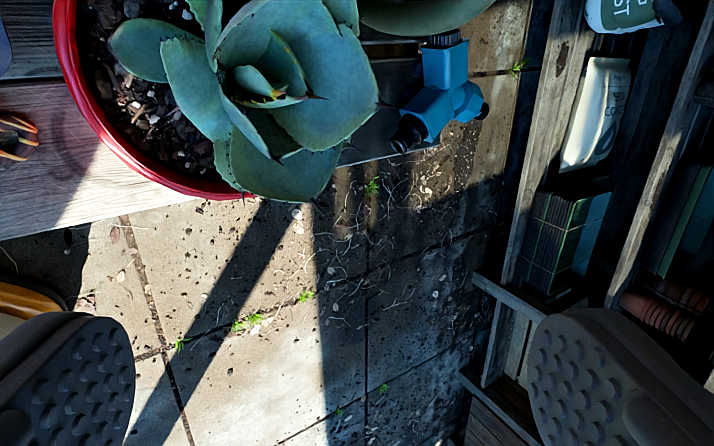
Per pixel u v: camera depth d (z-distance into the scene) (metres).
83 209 0.270
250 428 1.245
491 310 1.807
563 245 1.429
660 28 1.371
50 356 0.053
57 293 0.793
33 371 0.050
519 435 1.613
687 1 1.058
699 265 1.450
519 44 1.243
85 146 0.257
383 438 1.723
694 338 1.524
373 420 1.623
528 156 1.275
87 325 0.061
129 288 0.870
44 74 0.535
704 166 1.040
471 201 1.416
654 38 1.392
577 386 0.064
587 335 0.062
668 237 1.149
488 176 1.415
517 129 1.406
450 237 1.435
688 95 0.965
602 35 1.233
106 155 0.265
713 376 0.960
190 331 0.993
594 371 0.060
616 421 0.055
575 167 1.397
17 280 0.714
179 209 0.863
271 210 0.988
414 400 1.744
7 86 0.226
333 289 1.210
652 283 1.342
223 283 0.992
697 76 0.951
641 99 1.472
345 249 1.173
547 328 0.073
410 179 1.207
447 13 0.193
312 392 1.342
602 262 1.673
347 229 1.147
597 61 1.220
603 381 0.057
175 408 1.059
